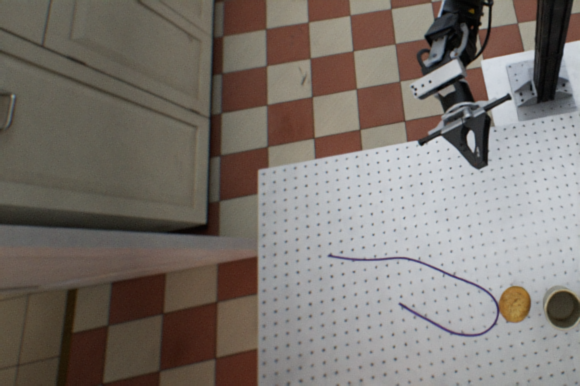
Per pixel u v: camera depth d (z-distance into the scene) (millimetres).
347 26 1879
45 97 1043
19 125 975
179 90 1499
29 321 1475
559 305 867
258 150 1690
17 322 1474
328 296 867
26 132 986
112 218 1186
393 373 826
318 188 936
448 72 598
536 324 860
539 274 891
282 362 827
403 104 1768
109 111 1208
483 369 832
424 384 821
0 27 975
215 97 1756
